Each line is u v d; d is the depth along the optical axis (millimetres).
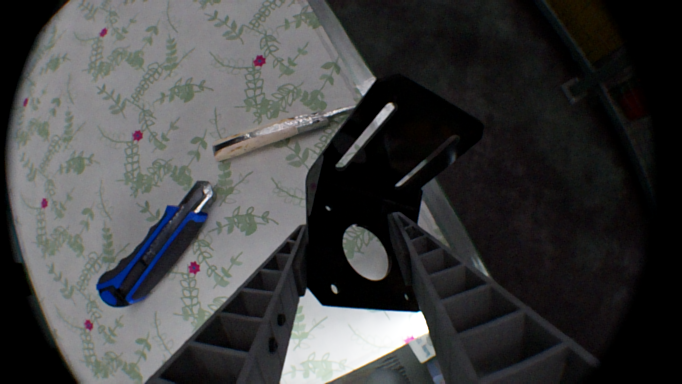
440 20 1256
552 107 1177
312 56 285
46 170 302
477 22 1241
